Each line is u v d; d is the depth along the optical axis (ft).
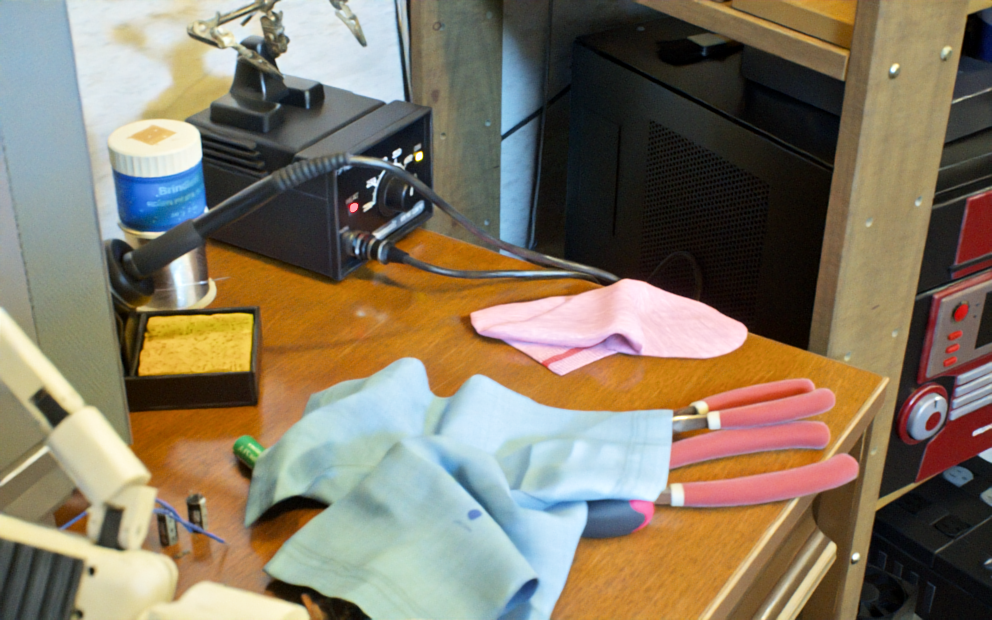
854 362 3.195
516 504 2.322
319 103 3.394
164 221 3.023
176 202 3.014
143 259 2.761
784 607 2.854
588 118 4.203
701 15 3.106
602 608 2.342
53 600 1.498
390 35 4.086
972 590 4.943
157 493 2.592
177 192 3.005
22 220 2.166
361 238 3.237
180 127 3.062
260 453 2.610
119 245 2.789
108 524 1.540
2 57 2.050
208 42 3.130
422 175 3.461
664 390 2.903
